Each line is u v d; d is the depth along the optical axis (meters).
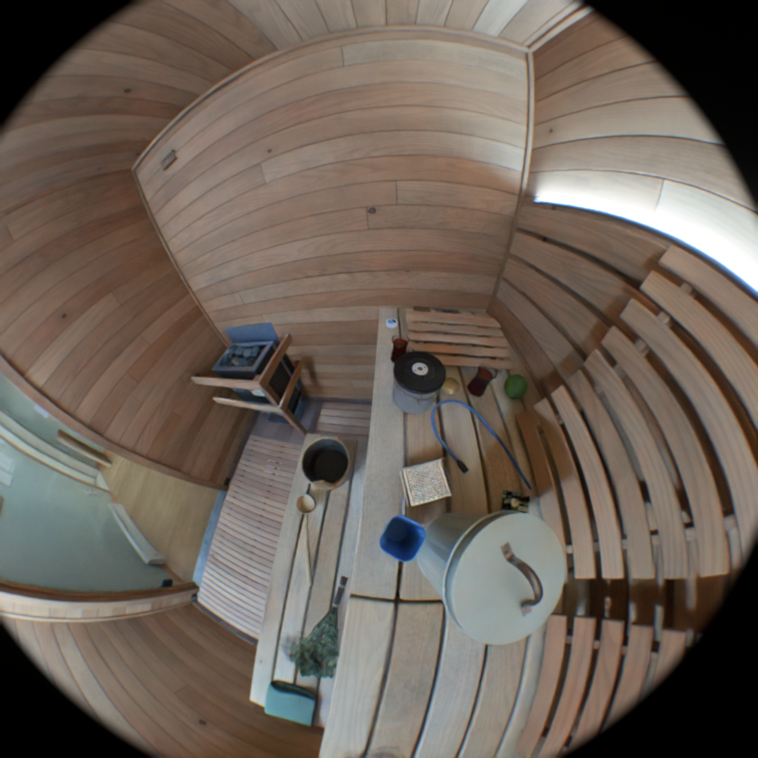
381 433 0.420
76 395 0.246
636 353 0.090
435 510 0.287
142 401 0.577
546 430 0.276
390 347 0.628
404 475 0.316
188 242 0.592
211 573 0.643
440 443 0.382
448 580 0.107
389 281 0.728
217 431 1.101
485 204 0.405
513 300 0.536
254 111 0.207
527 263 0.404
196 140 0.233
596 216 0.125
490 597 0.076
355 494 0.700
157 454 0.625
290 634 0.281
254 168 0.383
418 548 0.187
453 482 0.317
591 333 0.211
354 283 0.759
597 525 0.096
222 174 0.378
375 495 0.326
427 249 0.592
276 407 0.970
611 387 0.138
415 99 0.185
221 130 0.234
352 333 0.992
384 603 0.179
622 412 0.113
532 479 0.273
